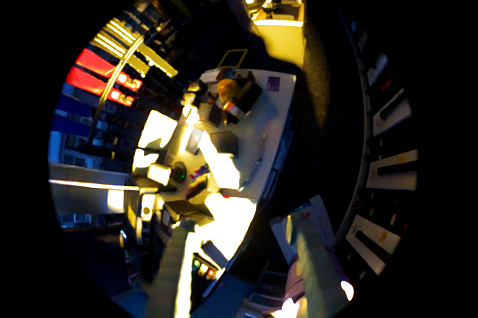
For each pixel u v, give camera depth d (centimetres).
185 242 14.3
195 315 46.3
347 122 97.9
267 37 83.5
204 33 224.2
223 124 55.5
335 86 104.7
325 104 110.0
